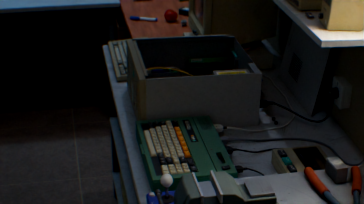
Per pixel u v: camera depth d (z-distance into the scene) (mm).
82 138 3618
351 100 2206
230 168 1891
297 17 1801
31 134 3615
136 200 2370
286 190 1695
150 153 1928
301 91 2439
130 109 2302
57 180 3231
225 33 2574
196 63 2435
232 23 2564
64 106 3944
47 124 3730
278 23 2848
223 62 2466
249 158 2065
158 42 2396
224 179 1519
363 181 1760
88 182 3238
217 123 2210
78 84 4233
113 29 3531
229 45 2486
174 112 2144
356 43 1684
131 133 2151
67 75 4347
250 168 2013
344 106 2212
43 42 4129
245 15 2580
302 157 1960
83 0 3425
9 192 3102
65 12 3411
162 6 3462
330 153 2130
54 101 3994
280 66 2742
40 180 3217
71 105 3963
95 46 4433
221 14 2531
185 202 1461
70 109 3915
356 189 1683
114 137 2762
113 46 2770
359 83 2136
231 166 1901
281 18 2806
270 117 2324
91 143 3577
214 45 2468
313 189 1708
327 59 2260
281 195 1673
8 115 3792
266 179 1734
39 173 3272
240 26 2589
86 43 4221
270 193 1526
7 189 3123
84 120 3805
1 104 3911
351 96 2203
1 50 4242
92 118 3833
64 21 4286
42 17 3918
